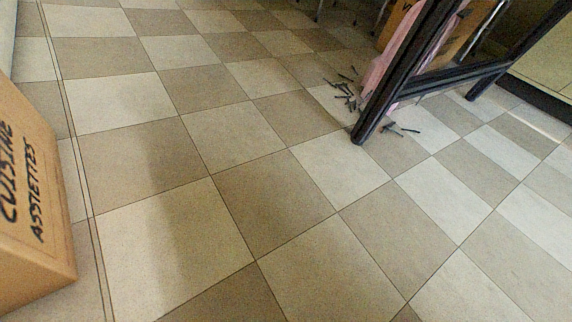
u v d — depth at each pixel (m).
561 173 0.986
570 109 1.273
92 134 0.614
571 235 0.771
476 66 0.947
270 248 0.532
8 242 0.298
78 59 0.779
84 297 0.411
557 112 1.309
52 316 0.390
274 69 1.013
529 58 1.291
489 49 1.839
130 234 0.485
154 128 0.671
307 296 0.486
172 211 0.534
